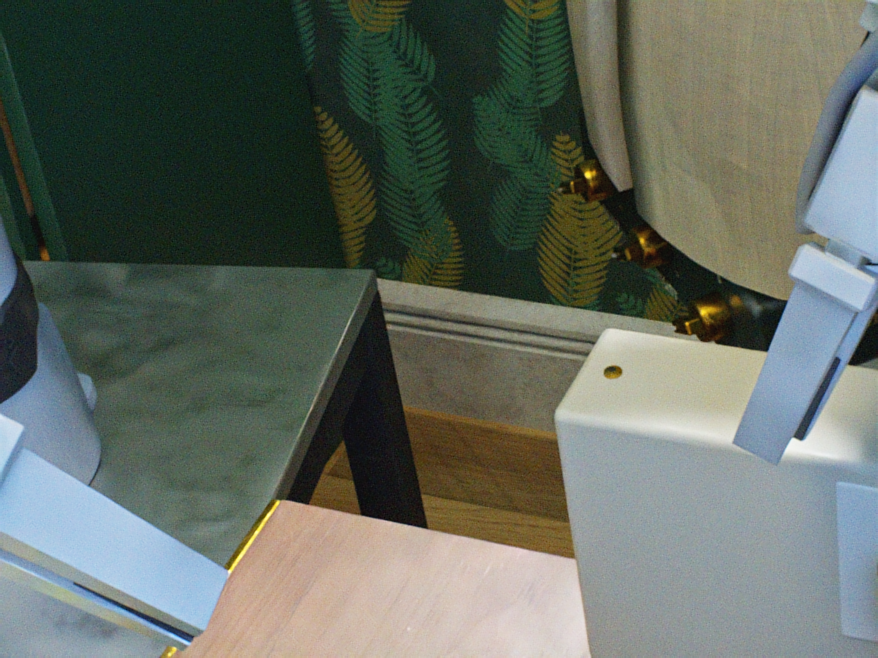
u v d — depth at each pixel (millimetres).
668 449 817
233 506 1278
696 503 829
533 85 1964
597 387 841
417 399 2261
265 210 2008
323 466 1367
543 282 2108
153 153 1821
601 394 837
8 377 1244
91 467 1319
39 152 1672
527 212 2061
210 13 1870
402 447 1521
